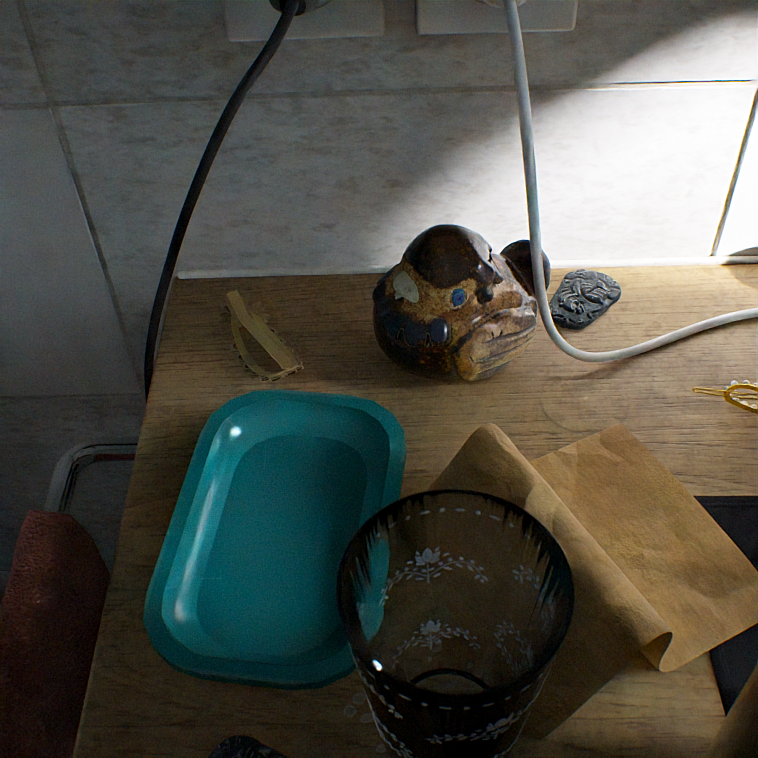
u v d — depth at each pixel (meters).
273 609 0.462
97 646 0.456
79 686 0.567
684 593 0.461
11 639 0.521
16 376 0.711
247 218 0.603
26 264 0.630
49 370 0.706
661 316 0.593
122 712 0.432
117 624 0.463
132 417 0.746
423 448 0.530
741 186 0.584
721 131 0.555
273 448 0.530
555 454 0.521
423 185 0.584
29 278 0.639
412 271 0.514
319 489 0.510
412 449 0.529
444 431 0.537
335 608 0.461
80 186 0.585
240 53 0.519
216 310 0.611
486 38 0.512
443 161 0.571
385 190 0.587
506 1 0.436
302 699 0.434
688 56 0.519
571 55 0.520
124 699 0.437
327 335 0.592
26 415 0.744
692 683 0.432
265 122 0.551
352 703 0.432
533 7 0.490
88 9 0.499
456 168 0.575
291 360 0.565
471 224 0.606
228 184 0.583
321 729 0.424
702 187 0.585
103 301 0.655
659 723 0.420
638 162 0.571
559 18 0.494
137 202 0.593
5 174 0.577
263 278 0.630
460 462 0.473
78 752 0.420
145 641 0.456
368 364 0.574
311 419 0.536
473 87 0.536
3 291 0.648
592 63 0.523
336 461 0.522
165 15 0.502
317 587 0.470
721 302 0.600
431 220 0.604
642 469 0.511
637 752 0.412
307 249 0.621
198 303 0.616
